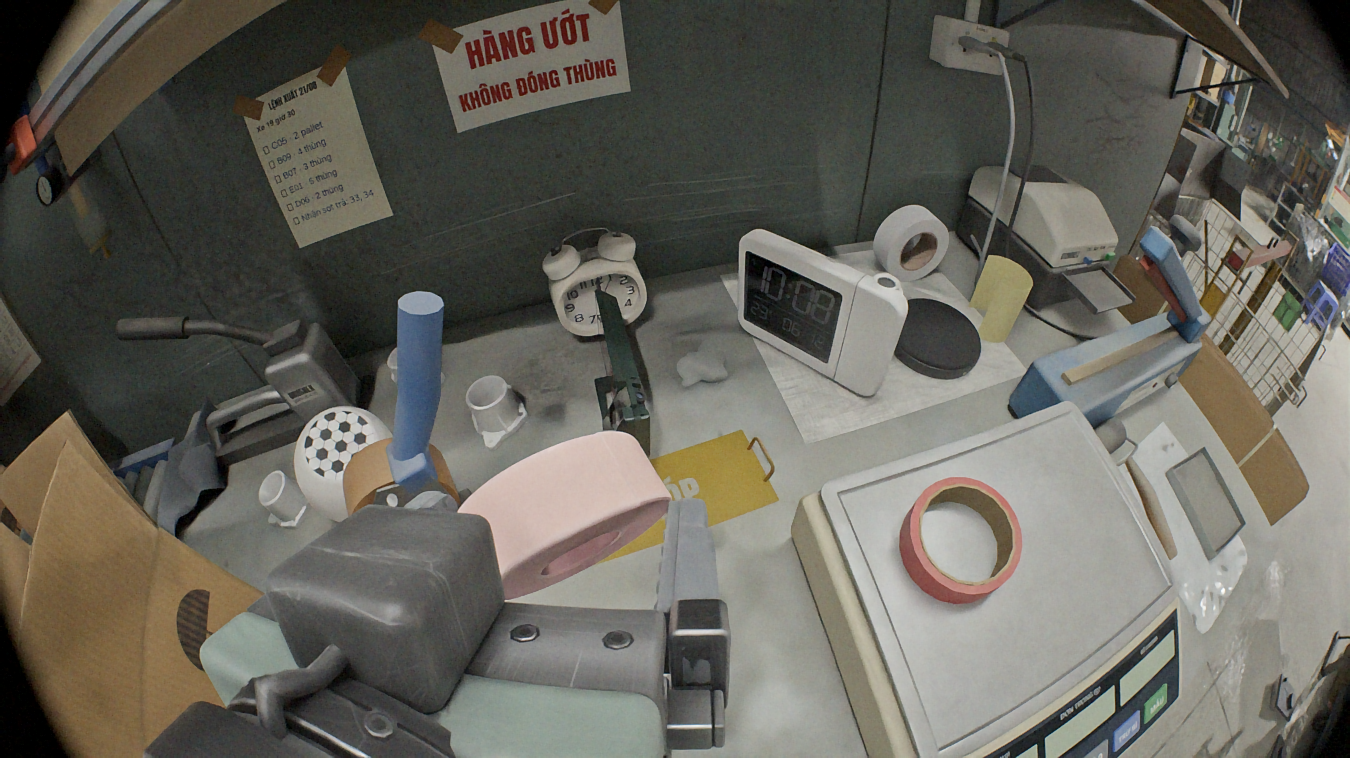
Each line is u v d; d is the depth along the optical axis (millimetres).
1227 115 2563
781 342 551
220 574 275
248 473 474
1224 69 2502
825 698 323
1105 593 255
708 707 71
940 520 316
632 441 149
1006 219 598
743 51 465
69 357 333
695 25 430
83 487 131
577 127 490
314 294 522
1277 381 572
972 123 593
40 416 330
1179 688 212
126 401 464
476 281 602
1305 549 800
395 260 536
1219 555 319
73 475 122
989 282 577
